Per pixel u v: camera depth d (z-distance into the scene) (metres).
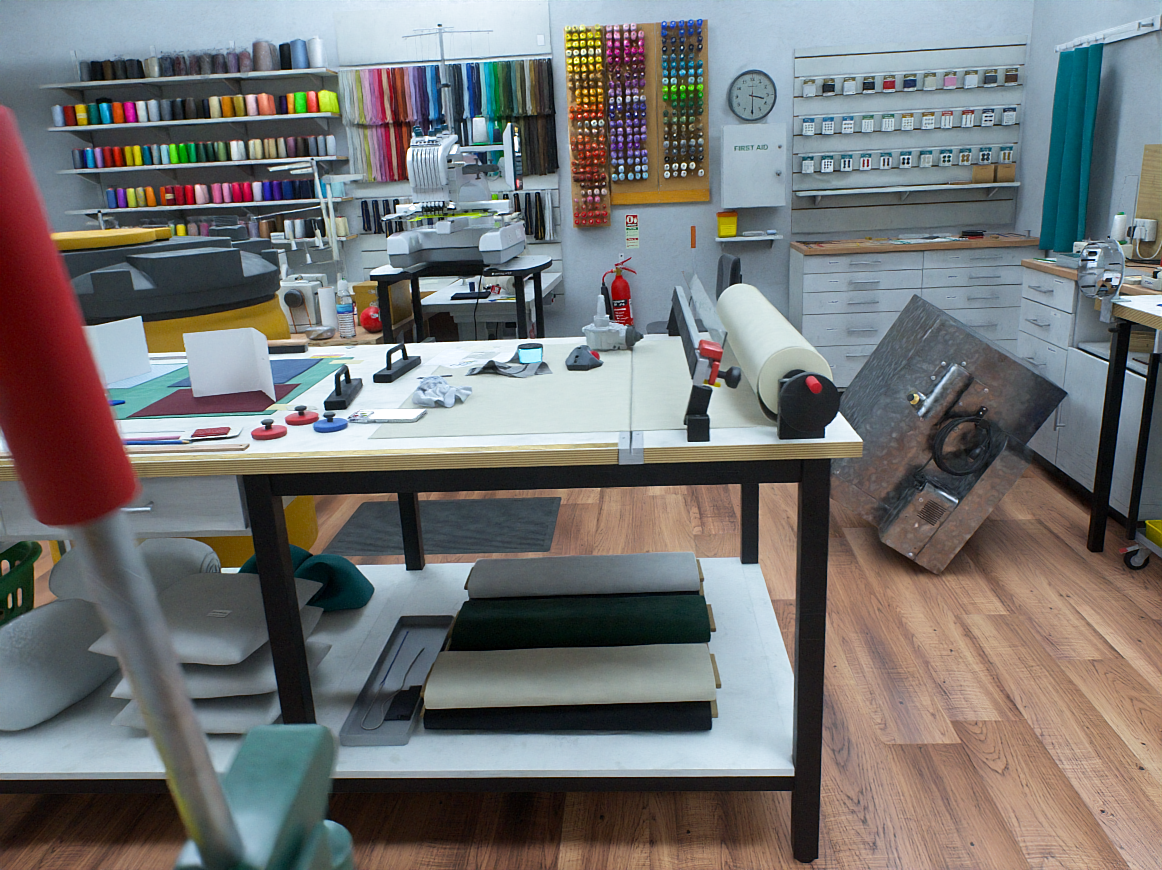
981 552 3.272
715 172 5.411
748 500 2.686
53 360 0.239
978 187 5.335
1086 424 3.564
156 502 1.726
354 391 2.055
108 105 5.281
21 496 1.738
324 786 0.407
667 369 2.179
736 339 2.017
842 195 5.391
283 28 5.314
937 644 2.680
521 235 4.239
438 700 1.935
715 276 5.588
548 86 5.259
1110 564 3.129
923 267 5.018
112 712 2.128
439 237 4.062
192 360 2.103
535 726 1.945
